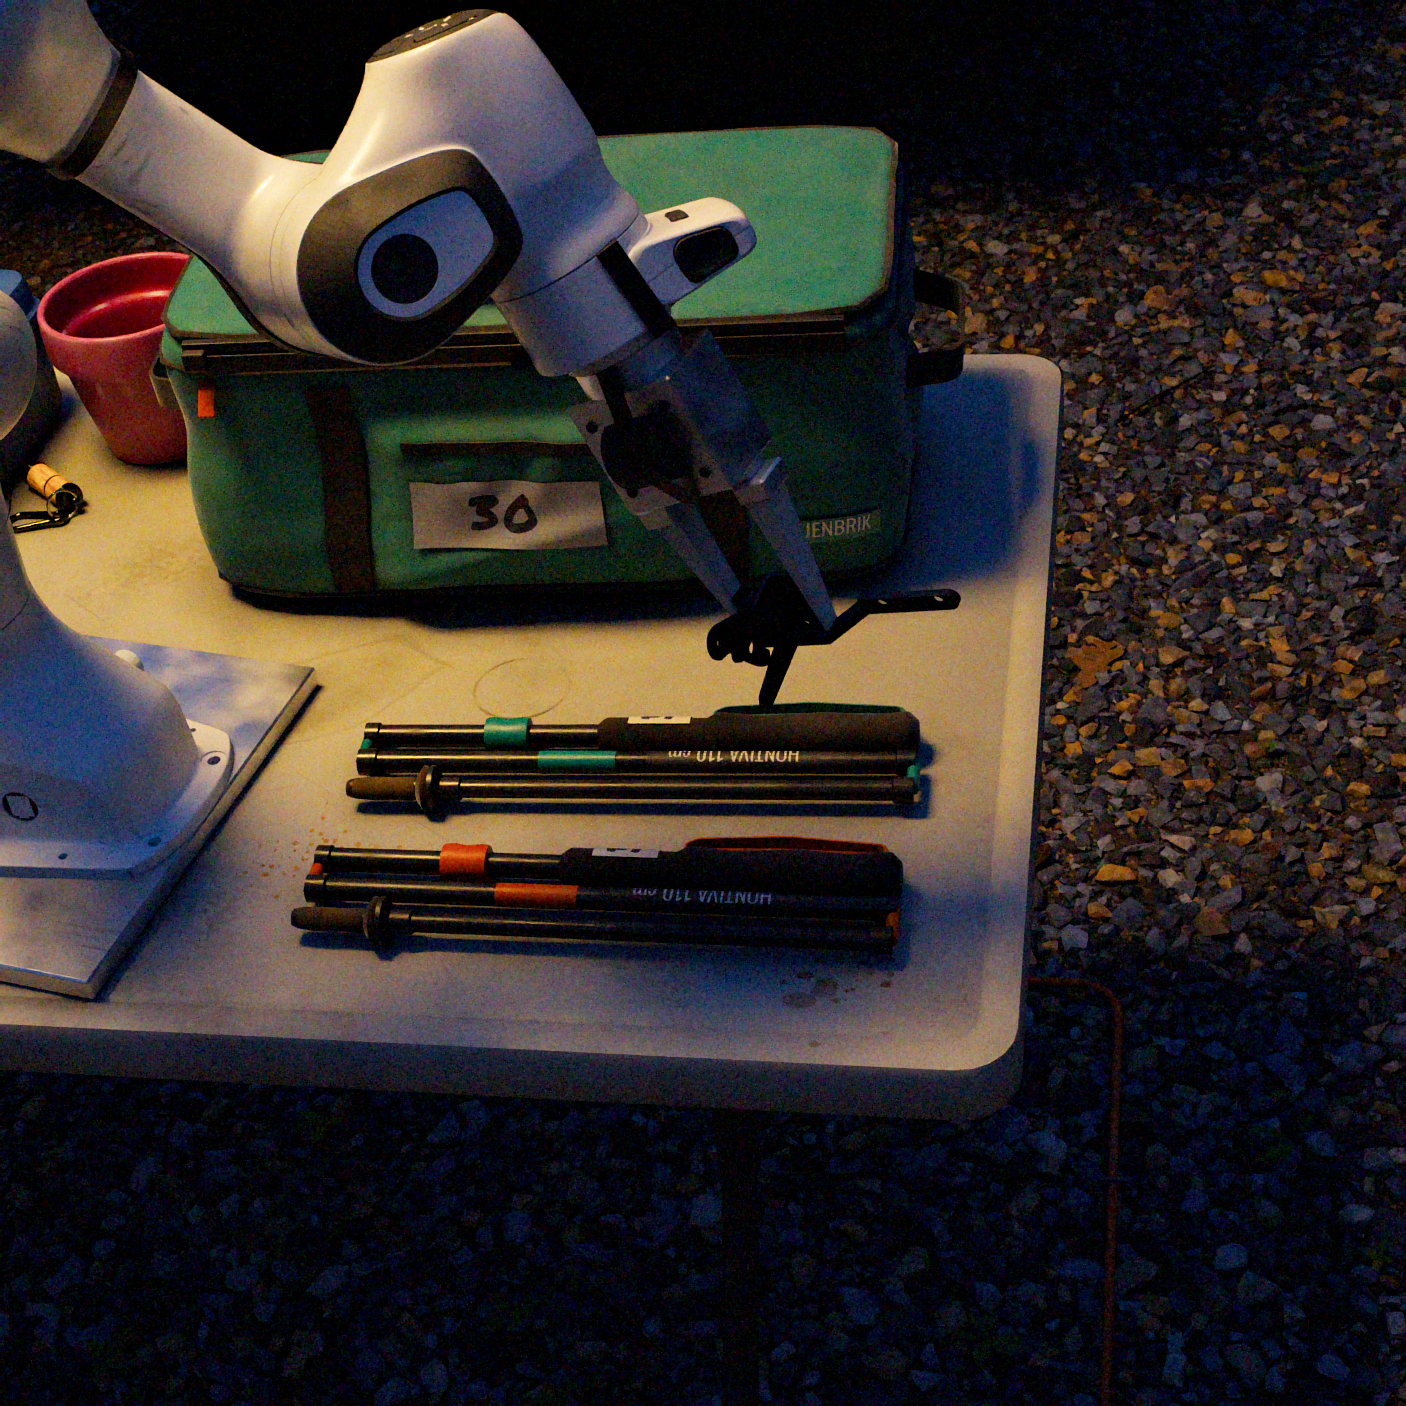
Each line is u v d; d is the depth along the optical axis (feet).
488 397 5.216
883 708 5.044
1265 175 11.941
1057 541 9.719
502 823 4.970
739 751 4.959
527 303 3.931
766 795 4.872
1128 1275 6.878
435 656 5.445
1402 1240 6.885
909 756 4.884
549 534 5.318
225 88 14.128
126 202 3.959
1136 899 8.095
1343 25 13.167
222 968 4.720
